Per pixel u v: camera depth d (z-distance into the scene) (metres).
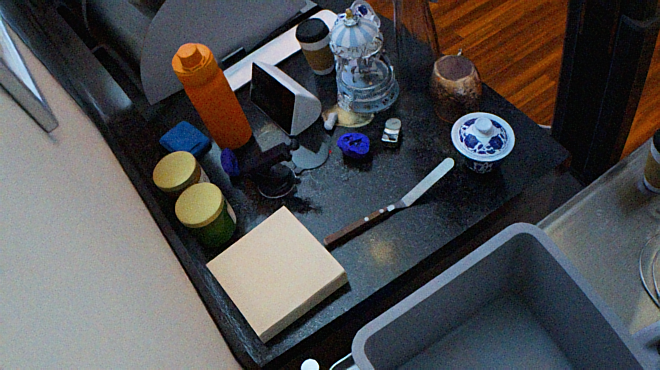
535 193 0.663
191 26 0.930
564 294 0.508
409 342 0.641
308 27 0.815
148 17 0.904
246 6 0.922
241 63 0.997
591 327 0.480
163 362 0.339
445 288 0.564
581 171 1.111
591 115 0.942
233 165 0.896
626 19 0.653
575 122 1.019
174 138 0.996
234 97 0.832
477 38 1.694
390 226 0.737
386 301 0.756
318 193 0.818
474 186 0.684
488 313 0.648
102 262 0.351
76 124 0.735
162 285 0.526
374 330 0.585
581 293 0.471
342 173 0.807
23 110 0.429
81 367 0.211
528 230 0.519
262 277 0.784
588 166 1.068
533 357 0.597
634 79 0.751
